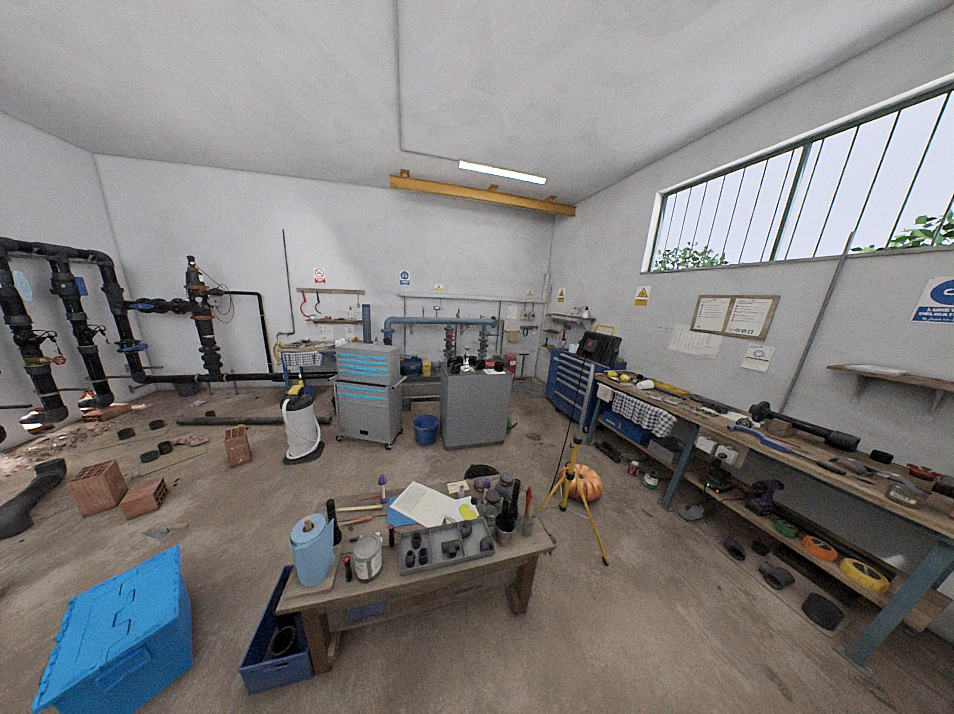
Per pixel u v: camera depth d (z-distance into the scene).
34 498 1.411
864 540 1.231
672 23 1.175
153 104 1.863
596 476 1.841
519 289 4.310
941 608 0.898
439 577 0.877
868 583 0.970
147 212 2.824
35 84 1.657
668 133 1.970
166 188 2.813
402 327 3.980
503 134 2.149
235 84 1.676
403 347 4.068
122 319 2.719
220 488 1.755
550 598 1.189
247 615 1.056
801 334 1.473
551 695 0.870
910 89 1.084
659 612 1.132
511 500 1.127
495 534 1.010
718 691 0.877
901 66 1.102
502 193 3.271
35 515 1.422
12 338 2.016
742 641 1.021
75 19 1.237
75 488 1.392
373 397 2.245
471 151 2.439
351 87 1.696
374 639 1.010
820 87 1.354
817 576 1.284
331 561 0.870
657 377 2.428
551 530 1.572
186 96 1.784
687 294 2.142
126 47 1.398
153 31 1.307
